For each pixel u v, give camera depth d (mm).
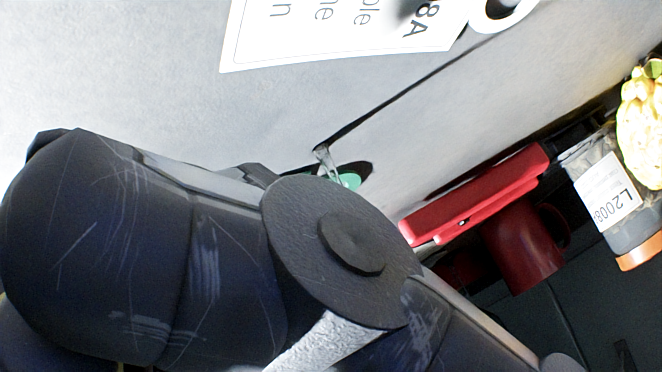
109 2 62
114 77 78
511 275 478
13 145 75
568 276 601
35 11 53
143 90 86
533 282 456
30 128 75
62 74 69
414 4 101
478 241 646
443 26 115
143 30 72
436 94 154
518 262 469
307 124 133
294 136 136
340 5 91
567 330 617
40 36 58
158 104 93
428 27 112
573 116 277
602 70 219
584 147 295
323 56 105
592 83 231
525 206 484
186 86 93
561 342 632
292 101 119
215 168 130
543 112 234
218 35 84
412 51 120
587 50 181
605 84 248
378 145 170
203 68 91
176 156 114
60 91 72
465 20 116
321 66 111
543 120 248
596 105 284
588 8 143
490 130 217
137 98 87
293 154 145
